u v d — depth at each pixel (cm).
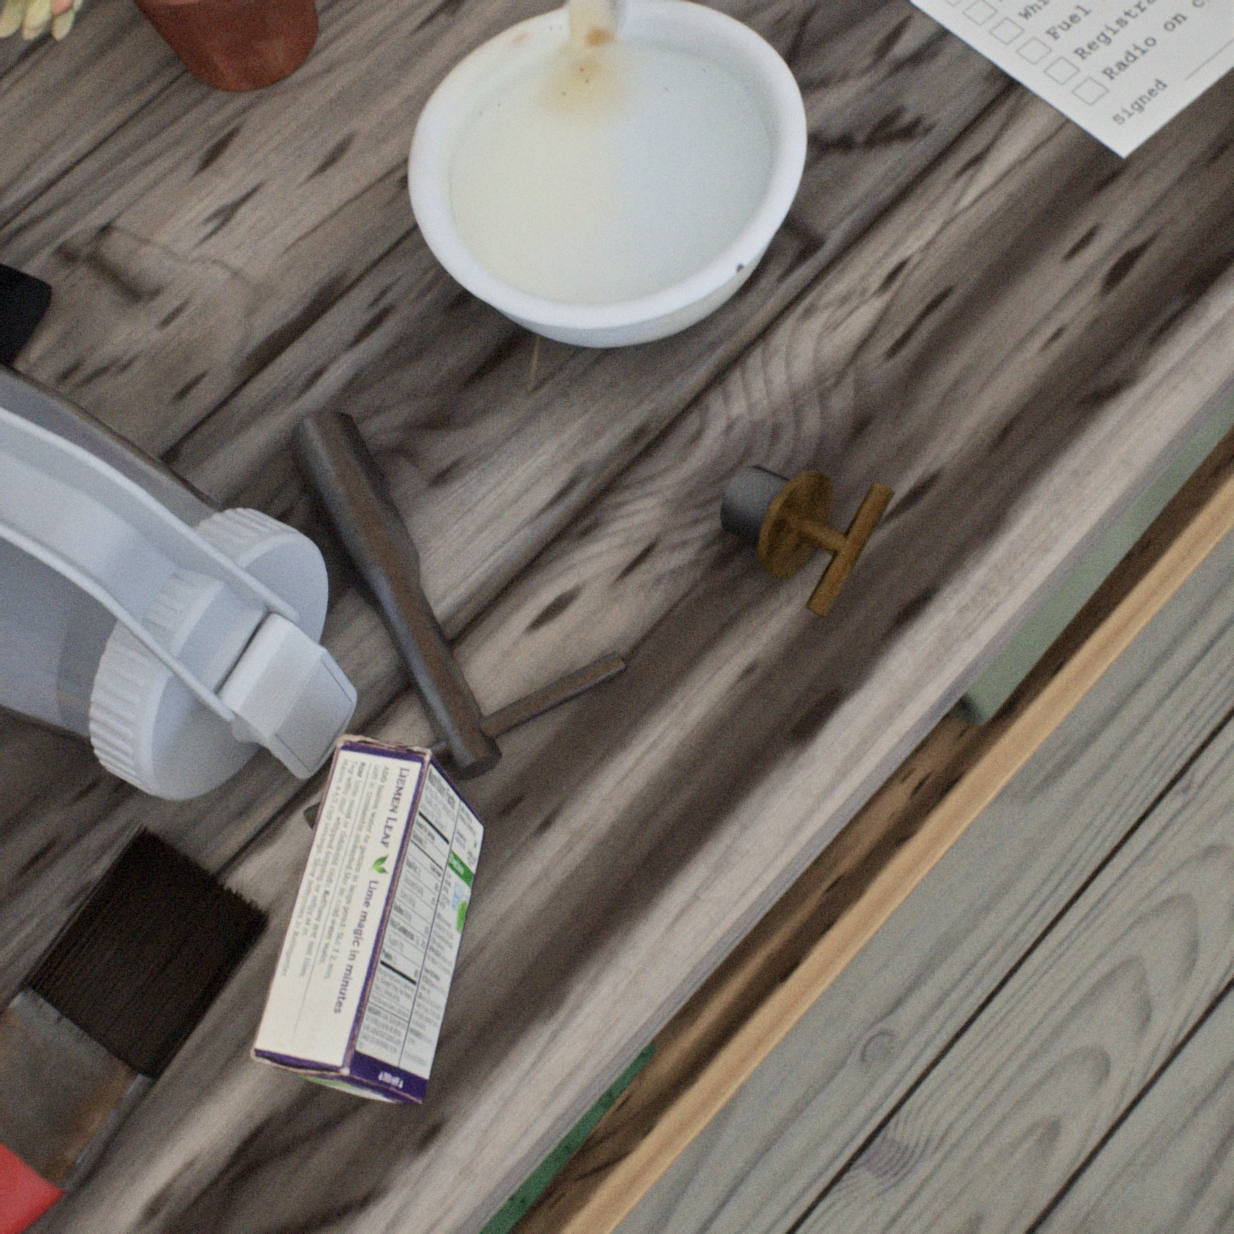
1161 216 53.0
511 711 47.8
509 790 48.1
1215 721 136.6
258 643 43.8
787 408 52.1
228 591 42.9
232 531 43.9
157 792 44.5
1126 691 138.8
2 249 59.5
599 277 53.9
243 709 43.3
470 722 47.6
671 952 45.5
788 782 47.0
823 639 48.6
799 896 113.5
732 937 47.3
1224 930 129.6
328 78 60.7
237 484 53.9
